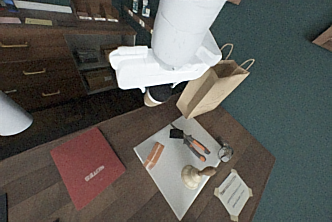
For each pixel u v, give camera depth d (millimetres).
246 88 608
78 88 1339
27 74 971
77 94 1390
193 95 535
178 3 105
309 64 420
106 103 1620
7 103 318
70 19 1019
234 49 589
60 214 292
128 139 456
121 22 1291
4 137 1086
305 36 406
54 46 939
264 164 562
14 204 282
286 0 412
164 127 536
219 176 464
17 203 284
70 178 330
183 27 121
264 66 520
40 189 309
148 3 874
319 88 421
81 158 366
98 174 353
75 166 350
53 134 1205
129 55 169
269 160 585
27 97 1099
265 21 470
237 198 430
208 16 113
